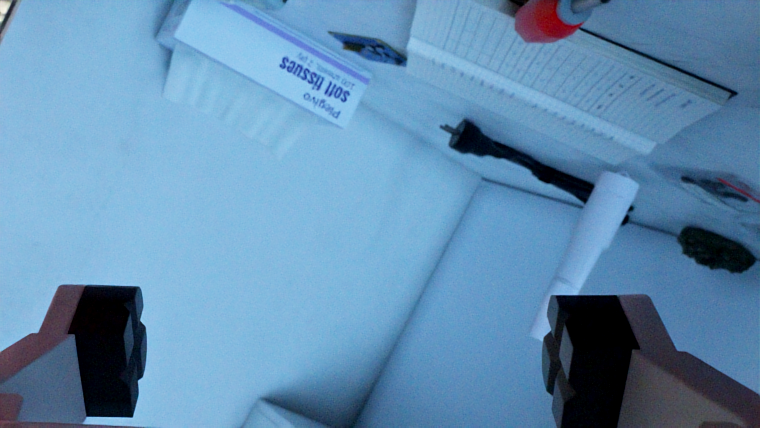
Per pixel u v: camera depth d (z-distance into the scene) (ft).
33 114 3.913
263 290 4.520
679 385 0.461
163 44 3.930
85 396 0.558
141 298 0.585
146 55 4.034
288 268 4.543
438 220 4.808
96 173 4.074
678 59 2.075
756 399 0.443
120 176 4.117
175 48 3.793
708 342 3.586
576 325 0.507
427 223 4.787
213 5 3.592
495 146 3.814
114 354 0.541
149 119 4.106
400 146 4.619
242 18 3.617
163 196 4.215
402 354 4.817
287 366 4.672
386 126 4.563
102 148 4.058
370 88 4.030
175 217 4.260
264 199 4.408
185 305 4.383
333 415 4.847
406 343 4.824
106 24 3.939
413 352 4.762
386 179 4.633
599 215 3.238
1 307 4.055
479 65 2.658
